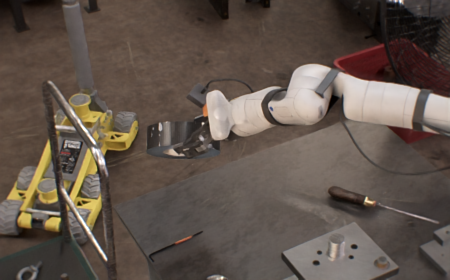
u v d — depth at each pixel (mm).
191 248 1872
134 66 3693
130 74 3646
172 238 1897
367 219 1928
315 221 1927
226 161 3186
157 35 3883
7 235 2914
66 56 3765
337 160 2089
